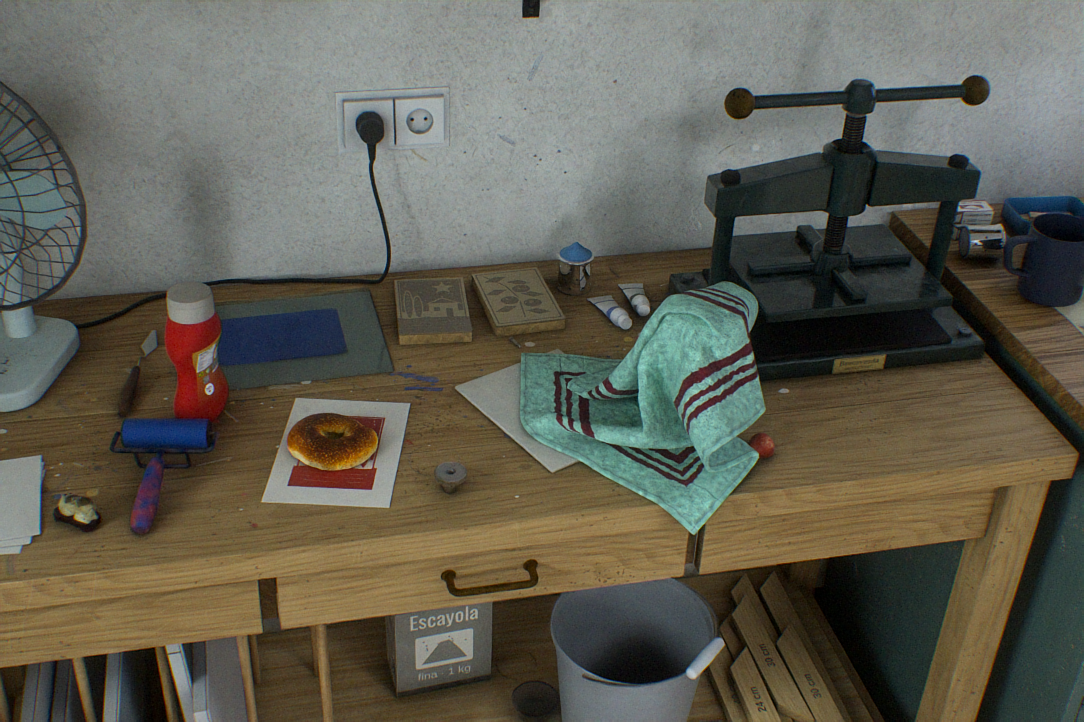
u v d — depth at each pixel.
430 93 1.848
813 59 1.958
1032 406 1.743
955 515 1.713
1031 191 2.182
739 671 2.207
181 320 1.547
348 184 1.899
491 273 1.951
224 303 1.888
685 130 1.974
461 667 2.186
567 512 1.526
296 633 2.295
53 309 1.857
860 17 1.938
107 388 1.700
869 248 1.895
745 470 1.586
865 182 1.746
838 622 2.516
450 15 1.796
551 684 2.218
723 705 2.179
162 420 1.567
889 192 1.774
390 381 1.737
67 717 1.704
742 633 2.281
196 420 1.568
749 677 2.196
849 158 1.725
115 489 1.530
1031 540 1.746
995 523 1.720
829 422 1.696
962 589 1.820
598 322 1.881
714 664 2.244
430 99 1.842
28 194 1.553
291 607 1.540
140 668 1.889
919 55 1.995
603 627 2.152
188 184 1.844
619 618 2.150
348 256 1.962
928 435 1.680
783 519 1.645
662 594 2.110
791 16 1.912
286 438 1.623
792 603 2.403
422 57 1.820
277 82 1.793
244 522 1.490
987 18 1.986
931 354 1.807
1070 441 1.731
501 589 1.550
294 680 2.204
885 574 2.300
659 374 1.601
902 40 1.974
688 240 2.082
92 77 1.733
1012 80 2.056
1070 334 1.824
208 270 1.923
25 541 1.447
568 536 1.540
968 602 1.807
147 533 1.469
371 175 1.861
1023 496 1.694
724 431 1.511
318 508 1.515
